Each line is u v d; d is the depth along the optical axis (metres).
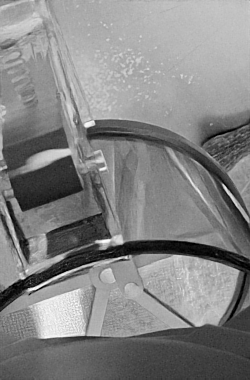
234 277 0.322
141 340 0.133
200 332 0.173
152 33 0.624
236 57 0.639
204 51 0.634
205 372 0.127
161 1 0.612
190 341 0.170
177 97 0.653
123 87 0.645
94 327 0.322
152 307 0.321
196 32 0.626
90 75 0.638
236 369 0.130
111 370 0.125
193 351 0.131
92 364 0.127
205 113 0.662
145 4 0.612
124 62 0.634
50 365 0.129
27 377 0.128
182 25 0.623
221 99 0.656
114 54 0.630
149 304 0.321
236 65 0.642
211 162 0.307
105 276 0.313
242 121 0.668
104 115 0.656
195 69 0.642
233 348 0.167
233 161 0.661
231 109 0.662
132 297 0.315
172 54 0.634
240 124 0.669
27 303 0.317
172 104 0.656
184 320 0.326
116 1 0.609
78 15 0.613
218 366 0.129
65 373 0.126
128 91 0.647
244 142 0.661
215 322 0.328
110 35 0.622
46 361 0.130
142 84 0.645
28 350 0.172
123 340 0.133
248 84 0.651
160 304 0.321
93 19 0.615
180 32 0.625
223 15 0.621
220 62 0.640
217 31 0.627
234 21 0.624
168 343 0.132
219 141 0.660
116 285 0.316
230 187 0.311
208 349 0.133
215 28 0.626
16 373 0.130
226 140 0.661
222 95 0.655
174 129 0.667
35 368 0.129
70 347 0.132
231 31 0.628
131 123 0.304
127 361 0.127
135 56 0.633
